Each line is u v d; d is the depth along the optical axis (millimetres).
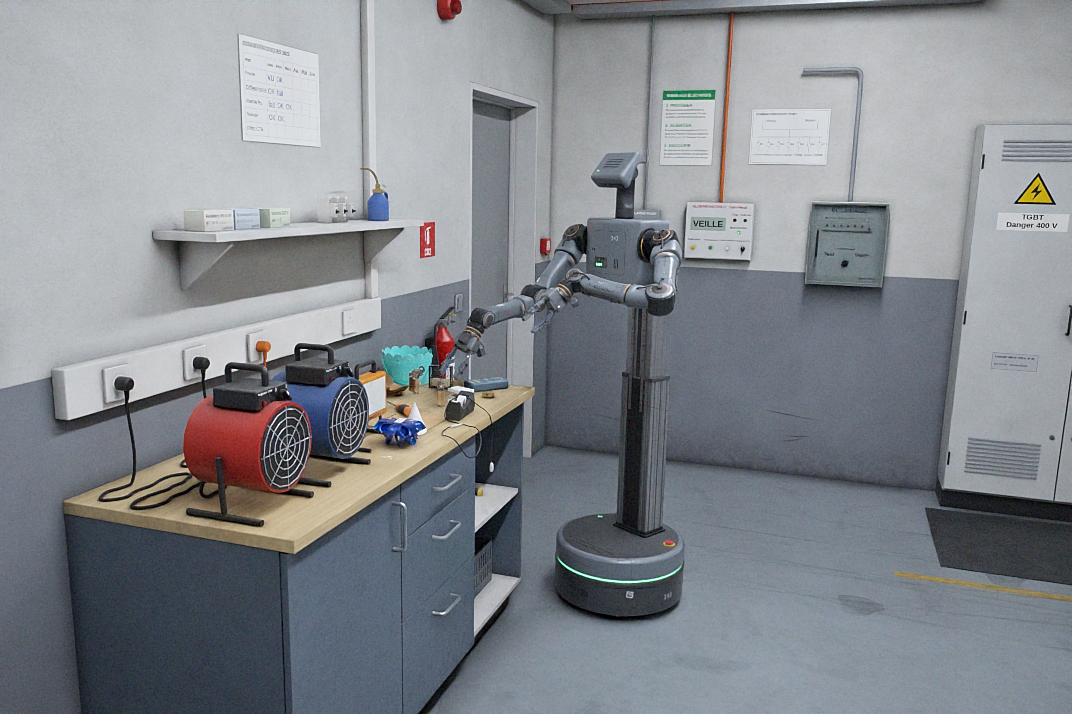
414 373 3205
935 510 4688
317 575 2031
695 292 5249
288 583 1920
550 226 5473
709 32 4968
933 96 4658
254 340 2662
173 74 2325
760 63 4909
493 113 4870
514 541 3500
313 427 2200
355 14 3148
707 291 5225
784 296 5086
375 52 3301
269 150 2740
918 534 4363
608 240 3291
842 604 3607
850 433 5100
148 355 2266
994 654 3237
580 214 5397
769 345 5162
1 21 1844
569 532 3627
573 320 5530
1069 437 4462
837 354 5046
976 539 4304
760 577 3844
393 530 2381
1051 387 4448
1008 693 2986
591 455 5547
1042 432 4498
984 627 3438
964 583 3822
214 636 2011
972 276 4477
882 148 4782
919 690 2993
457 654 2899
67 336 2070
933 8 4587
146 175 2264
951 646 3289
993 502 4671
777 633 3360
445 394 3227
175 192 2368
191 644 2039
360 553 2217
